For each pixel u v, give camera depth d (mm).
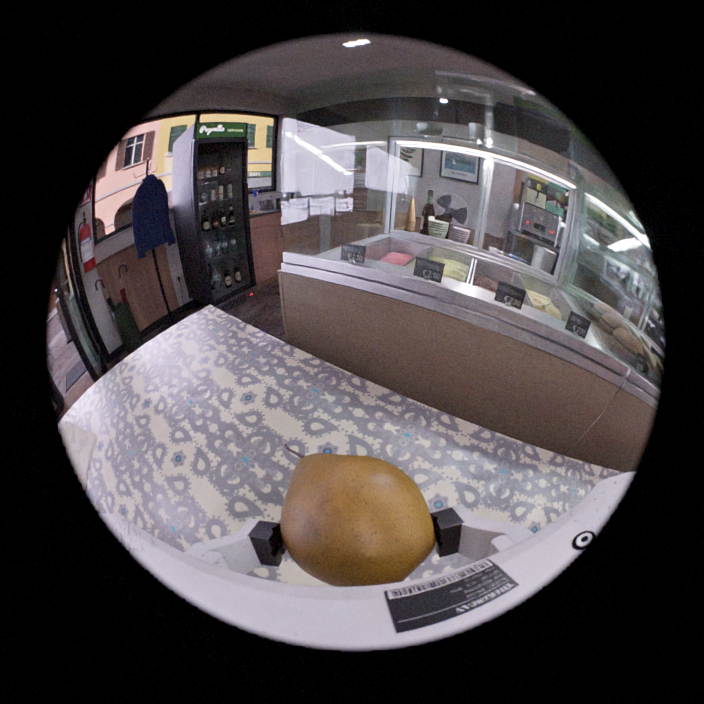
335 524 58
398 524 59
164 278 1787
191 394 367
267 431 329
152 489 197
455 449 312
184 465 251
